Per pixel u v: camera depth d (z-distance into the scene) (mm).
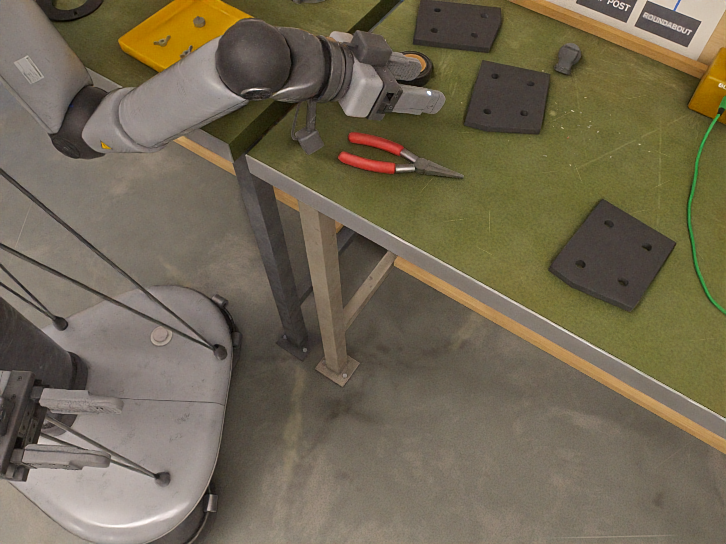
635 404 1450
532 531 1302
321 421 1431
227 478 1362
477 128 760
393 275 1639
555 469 1371
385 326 1560
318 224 885
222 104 586
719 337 612
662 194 708
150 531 1058
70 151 728
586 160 735
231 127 764
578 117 773
